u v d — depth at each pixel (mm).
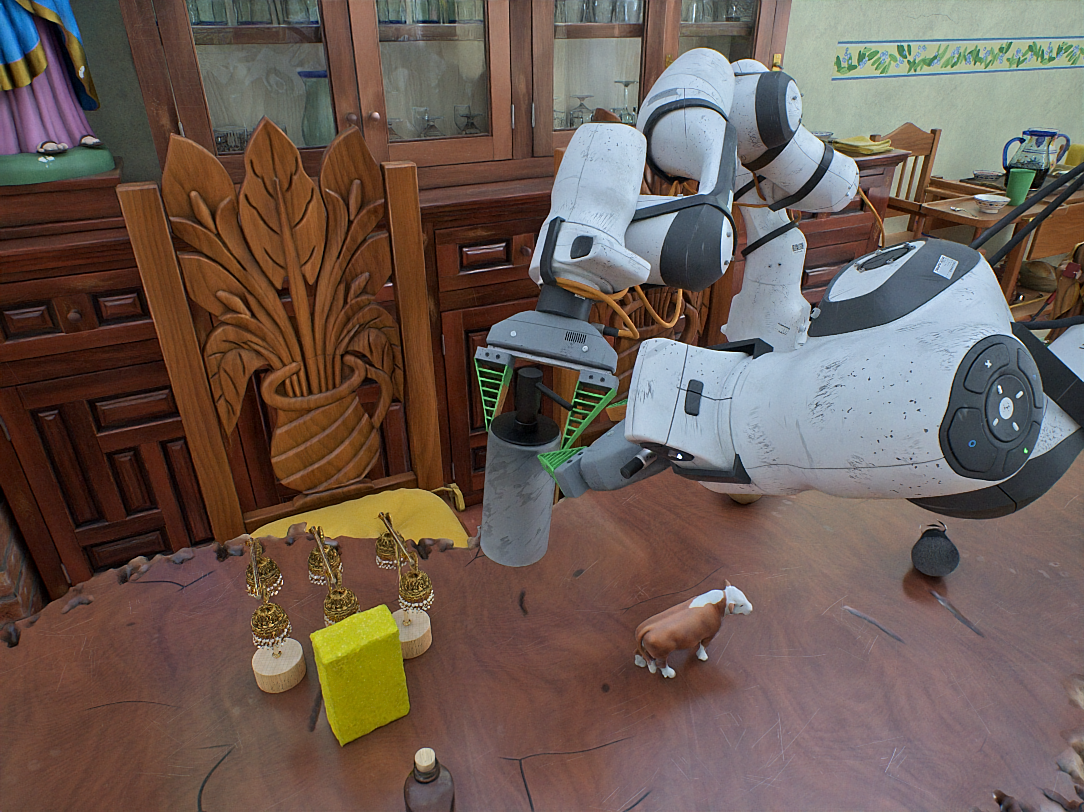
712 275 757
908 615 813
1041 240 2767
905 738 675
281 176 1162
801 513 980
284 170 1158
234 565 890
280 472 1384
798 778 640
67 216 1512
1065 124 3372
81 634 791
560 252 678
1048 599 835
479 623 804
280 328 1265
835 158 1242
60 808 617
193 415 1253
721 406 422
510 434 665
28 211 1478
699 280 756
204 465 1301
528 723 690
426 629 762
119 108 1734
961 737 676
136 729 685
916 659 757
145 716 698
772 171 1231
